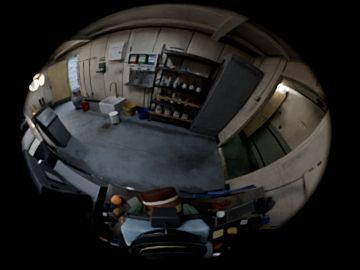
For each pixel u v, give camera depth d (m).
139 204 0.122
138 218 0.060
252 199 0.388
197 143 1.750
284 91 0.908
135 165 1.122
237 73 0.878
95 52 0.753
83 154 0.923
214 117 1.596
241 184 0.866
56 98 1.116
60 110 1.278
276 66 0.426
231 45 0.723
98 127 1.398
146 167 1.147
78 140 1.038
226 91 1.155
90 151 1.014
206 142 1.835
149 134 1.625
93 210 0.178
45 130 0.379
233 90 1.115
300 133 0.618
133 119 1.825
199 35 0.684
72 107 1.547
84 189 0.254
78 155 0.868
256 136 1.876
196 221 0.059
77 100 1.352
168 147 1.512
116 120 1.525
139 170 1.084
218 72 0.972
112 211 0.220
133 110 1.805
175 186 1.030
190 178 1.168
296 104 0.677
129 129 1.588
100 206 0.254
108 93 1.777
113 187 0.334
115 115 1.428
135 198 0.322
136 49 0.956
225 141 1.657
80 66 0.920
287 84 0.580
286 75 0.336
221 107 1.403
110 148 1.187
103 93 1.764
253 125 1.933
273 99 1.274
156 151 1.393
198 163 1.401
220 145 1.783
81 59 0.745
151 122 1.892
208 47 0.883
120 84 1.600
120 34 0.540
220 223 0.240
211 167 1.388
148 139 1.533
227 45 0.749
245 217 0.257
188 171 1.252
